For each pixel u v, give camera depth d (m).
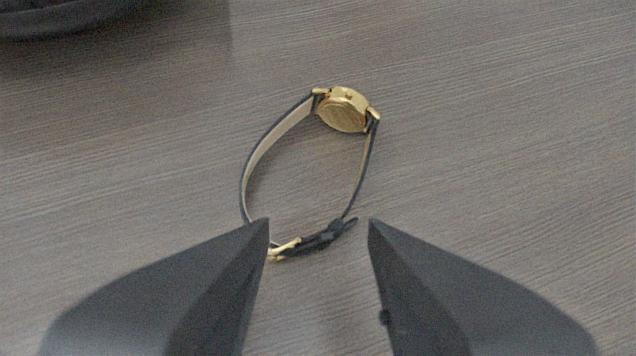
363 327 0.167
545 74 0.237
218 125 0.203
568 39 0.252
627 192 0.206
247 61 0.222
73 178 0.184
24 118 0.195
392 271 0.115
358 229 0.185
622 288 0.184
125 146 0.193
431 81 0.227
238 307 0.119
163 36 0.225
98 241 0.173
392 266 0.115
